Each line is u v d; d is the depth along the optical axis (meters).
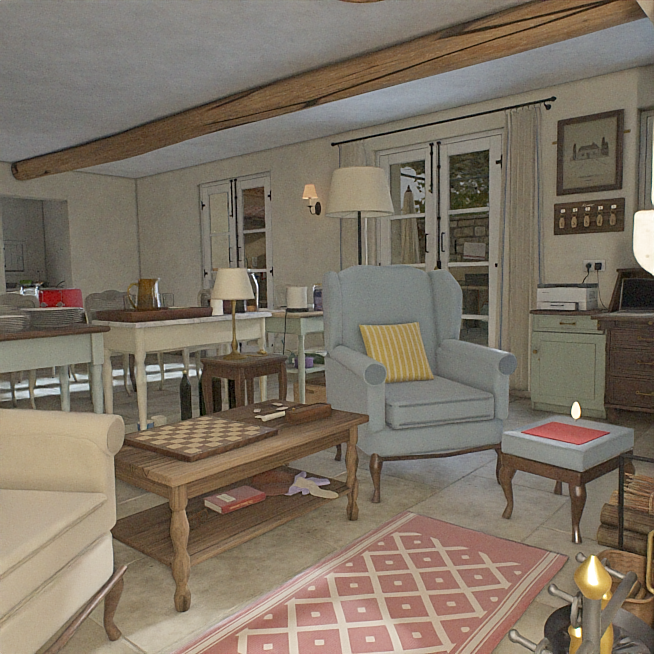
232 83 4.274
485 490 2.743
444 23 3.318
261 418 2.372
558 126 4.430
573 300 4.142
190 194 7.421
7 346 2.450
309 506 2.222
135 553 2.173
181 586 1.780
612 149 4.220
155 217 7.952
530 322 4.592
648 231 0.576
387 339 3.104
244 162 6.734
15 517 1.385
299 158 6.184
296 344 6.427
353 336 3.168
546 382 4.247
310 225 6.159
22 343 2.495
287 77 4.167
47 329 2.597
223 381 5.784
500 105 4.739
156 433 2.105
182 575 1.768
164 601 1.846
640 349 3.760
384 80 3.678
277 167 6.402
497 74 4.183
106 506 1.533
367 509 2.546
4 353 2.442
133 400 4.949
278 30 3.372
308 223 6.175
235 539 1.952
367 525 2.382
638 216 0.580
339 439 2.344
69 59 3.756
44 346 2.566
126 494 2.777
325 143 5.941
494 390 2.769
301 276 6.299
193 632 1.687
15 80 4.128
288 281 6.430
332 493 2.344
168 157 6.818
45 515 1.394
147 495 2.757
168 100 4.651
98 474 1.574
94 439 1.564
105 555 1.552
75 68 3.916
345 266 5.768
